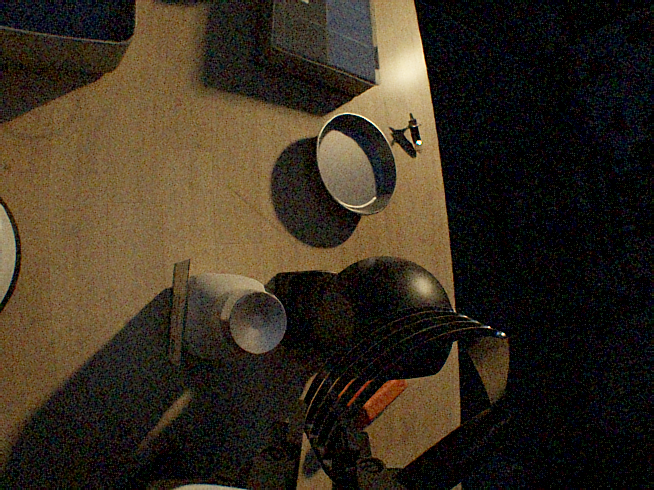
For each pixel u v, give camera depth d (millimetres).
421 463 196
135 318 256
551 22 3733
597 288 2842
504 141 2418
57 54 207
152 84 278
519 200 2092
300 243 349
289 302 310
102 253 246
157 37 282
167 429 258
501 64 2595
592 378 3093
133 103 267
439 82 2021
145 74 274
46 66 219
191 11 302
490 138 2297
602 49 2907
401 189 439
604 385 2994
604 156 2048
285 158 348
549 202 2393
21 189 215
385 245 414
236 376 297
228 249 306
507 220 2034
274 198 337
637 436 2733
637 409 2746
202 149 300
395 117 448
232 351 222
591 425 3065
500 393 198
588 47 3007
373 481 121
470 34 2361
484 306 2036
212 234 299
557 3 4094
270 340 202
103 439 229
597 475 2678
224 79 317
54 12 229
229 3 326
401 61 471
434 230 468
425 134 481
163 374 262
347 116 372
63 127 234
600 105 2981
